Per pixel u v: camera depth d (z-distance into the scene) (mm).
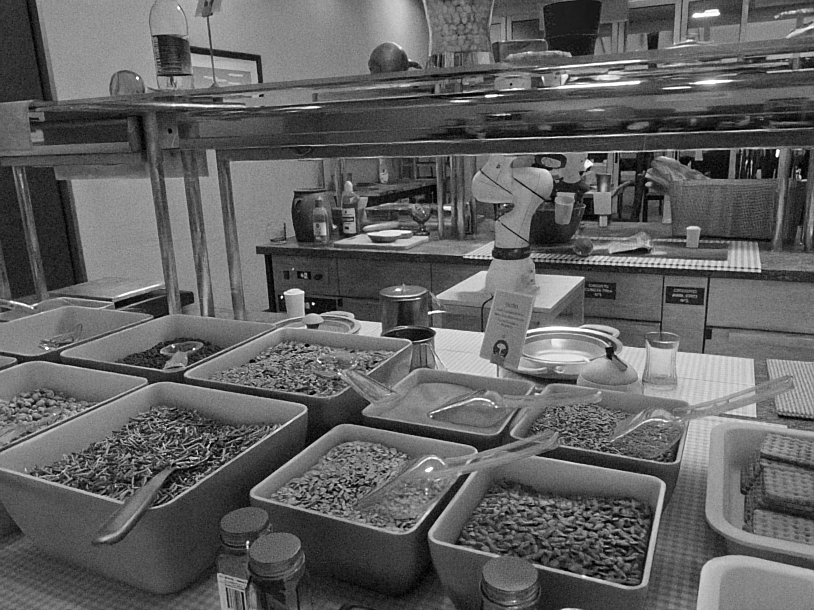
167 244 1535
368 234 2902
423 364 1255
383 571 638
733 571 594
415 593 666
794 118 915
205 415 905
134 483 716
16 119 1269
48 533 704
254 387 896
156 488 635
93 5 3506
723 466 771
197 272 1507
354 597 664
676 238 2804
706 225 2772
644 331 2388
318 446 804
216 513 683
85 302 1593
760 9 9846
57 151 1565
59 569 727
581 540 625
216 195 4448
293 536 568
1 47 3146
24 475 681
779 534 686
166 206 1521
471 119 1113
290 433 784
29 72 3279
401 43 6661
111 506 627
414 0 6845
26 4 3238
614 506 683
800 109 909
